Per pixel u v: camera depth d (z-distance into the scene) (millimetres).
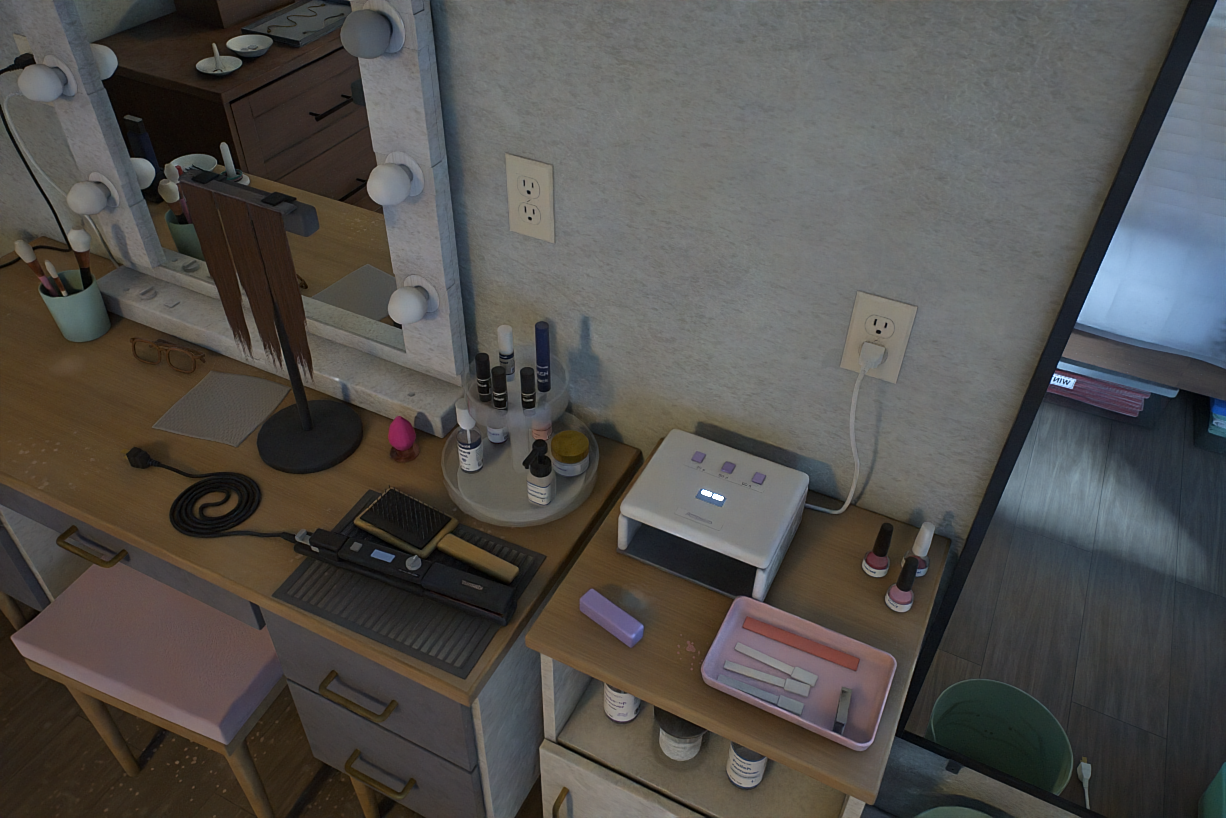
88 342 1609
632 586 1190
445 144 1260
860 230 1059
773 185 1075
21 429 1444
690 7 997
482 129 1217
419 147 1201
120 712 1925
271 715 1924
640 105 1092
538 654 1329
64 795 1796
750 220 1115
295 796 1799
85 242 1542
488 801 1350
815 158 1033
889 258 1063
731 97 1035
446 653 1154
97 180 1561
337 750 1457
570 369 1407
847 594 1188
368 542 1238
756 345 1221
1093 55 856
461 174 1279
